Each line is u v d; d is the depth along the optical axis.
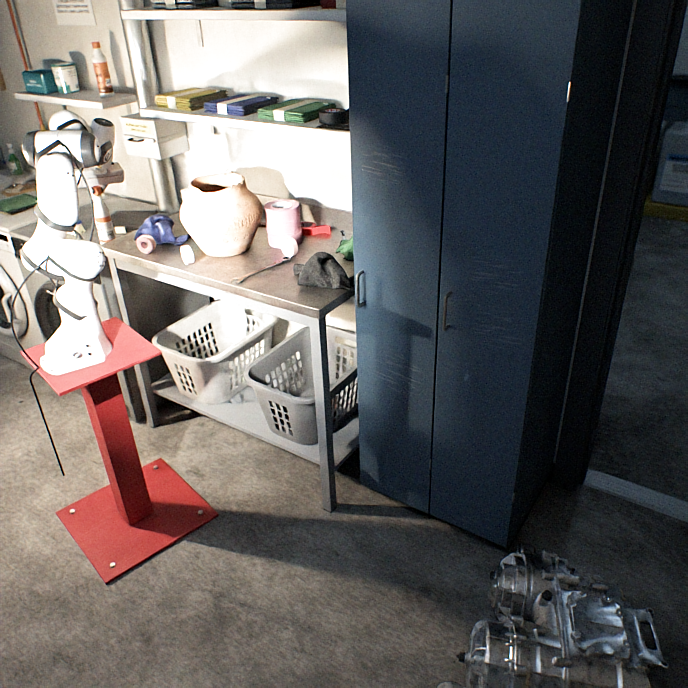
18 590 2.200
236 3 2.065
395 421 2.215
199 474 2.670
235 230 2.257
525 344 1.782
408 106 1.659
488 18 1.451
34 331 3.181
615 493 2.479
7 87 3.422
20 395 3.225
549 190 1.550
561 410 2.355
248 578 2.206
